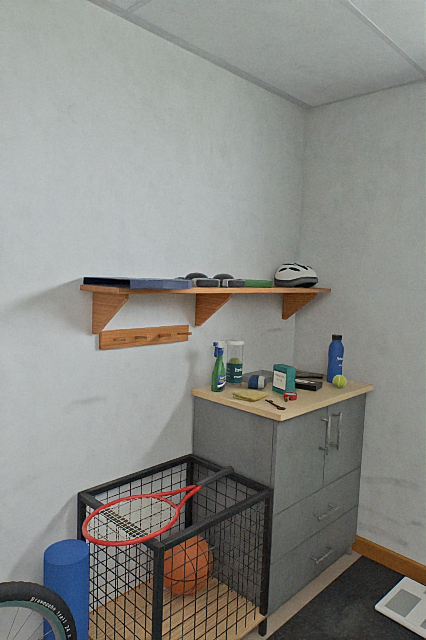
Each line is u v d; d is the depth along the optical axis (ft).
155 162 6.033
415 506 7.256
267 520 5.864
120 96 5.572
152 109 5.921
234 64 6.619
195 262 6.708
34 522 5.293
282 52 6.211
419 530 7.229
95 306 5.509
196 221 6.646
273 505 5.943
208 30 5.717
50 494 5.404
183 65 6.212
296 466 6.247
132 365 6.074
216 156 6.810
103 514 5.212
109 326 5.765
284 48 6.100
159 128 6.027
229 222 7.140
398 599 6.650
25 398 5.079
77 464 5.624
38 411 5.201
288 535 6.266
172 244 6.368
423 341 7.062
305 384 6.998
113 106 5.517
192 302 6.740
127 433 6.120
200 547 6.230
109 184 5.577
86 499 5.459
